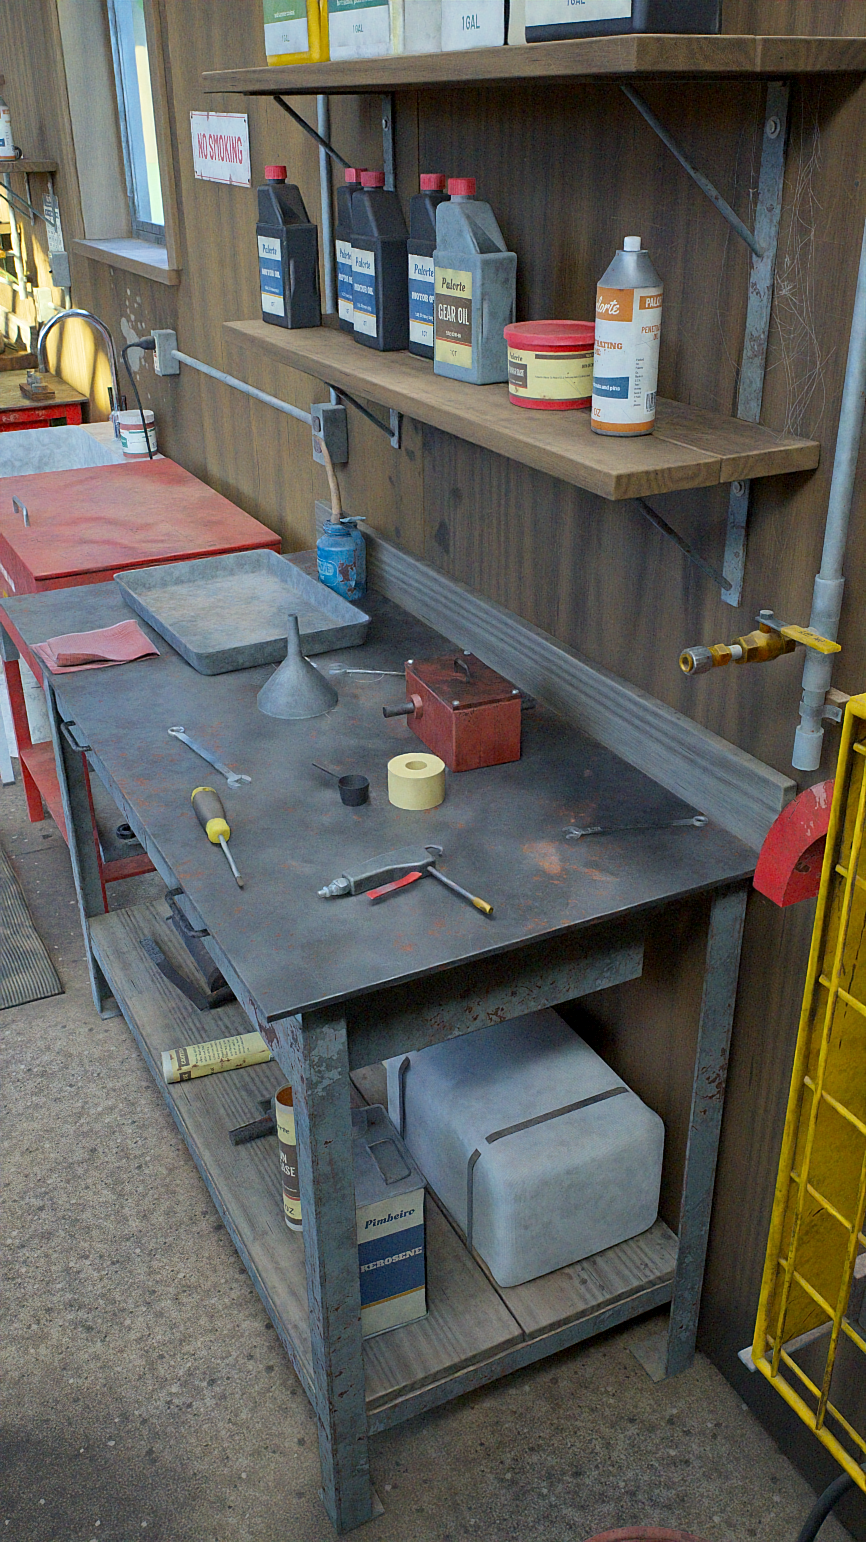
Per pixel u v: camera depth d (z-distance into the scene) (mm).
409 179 2018
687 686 1652
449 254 1607
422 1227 1714
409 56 1416
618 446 1337
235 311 2848
